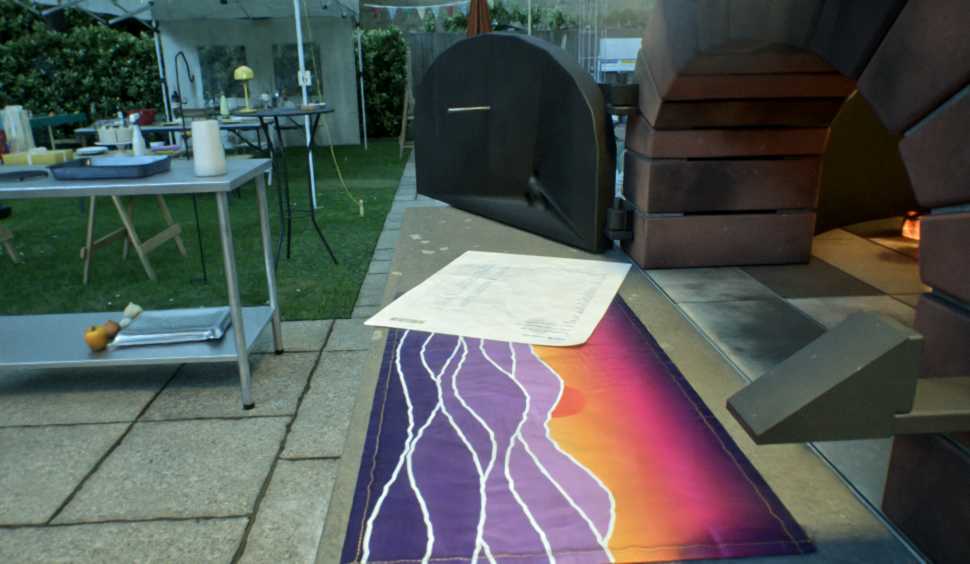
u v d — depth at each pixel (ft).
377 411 1.603
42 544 6.125
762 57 2.039
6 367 8.203
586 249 2.907
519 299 2.338
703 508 1.224
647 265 2.649
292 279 13.732
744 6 1.676
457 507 1.246
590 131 2.752
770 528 1.168
